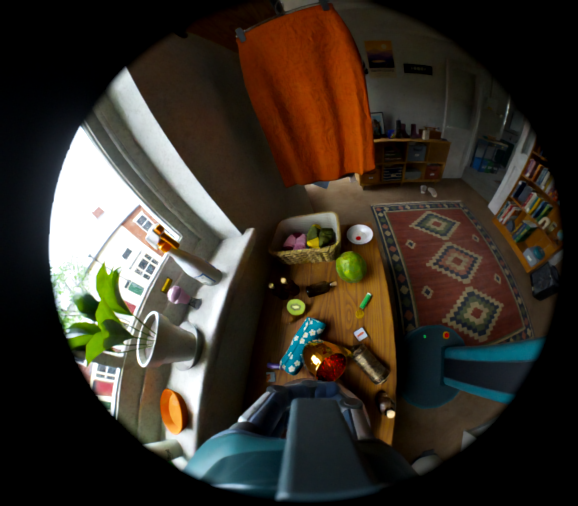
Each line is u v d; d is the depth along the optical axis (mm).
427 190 1594
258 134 534
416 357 496
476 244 870
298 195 1096
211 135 285
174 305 271
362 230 532
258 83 239
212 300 303
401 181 1708
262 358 340
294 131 393
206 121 254
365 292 390
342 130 386
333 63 192
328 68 208
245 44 126
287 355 297
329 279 456
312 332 319
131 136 124
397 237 1291
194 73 146
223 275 348
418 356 494
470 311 609
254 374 309
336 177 531
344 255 386
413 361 489
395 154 1440
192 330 251
